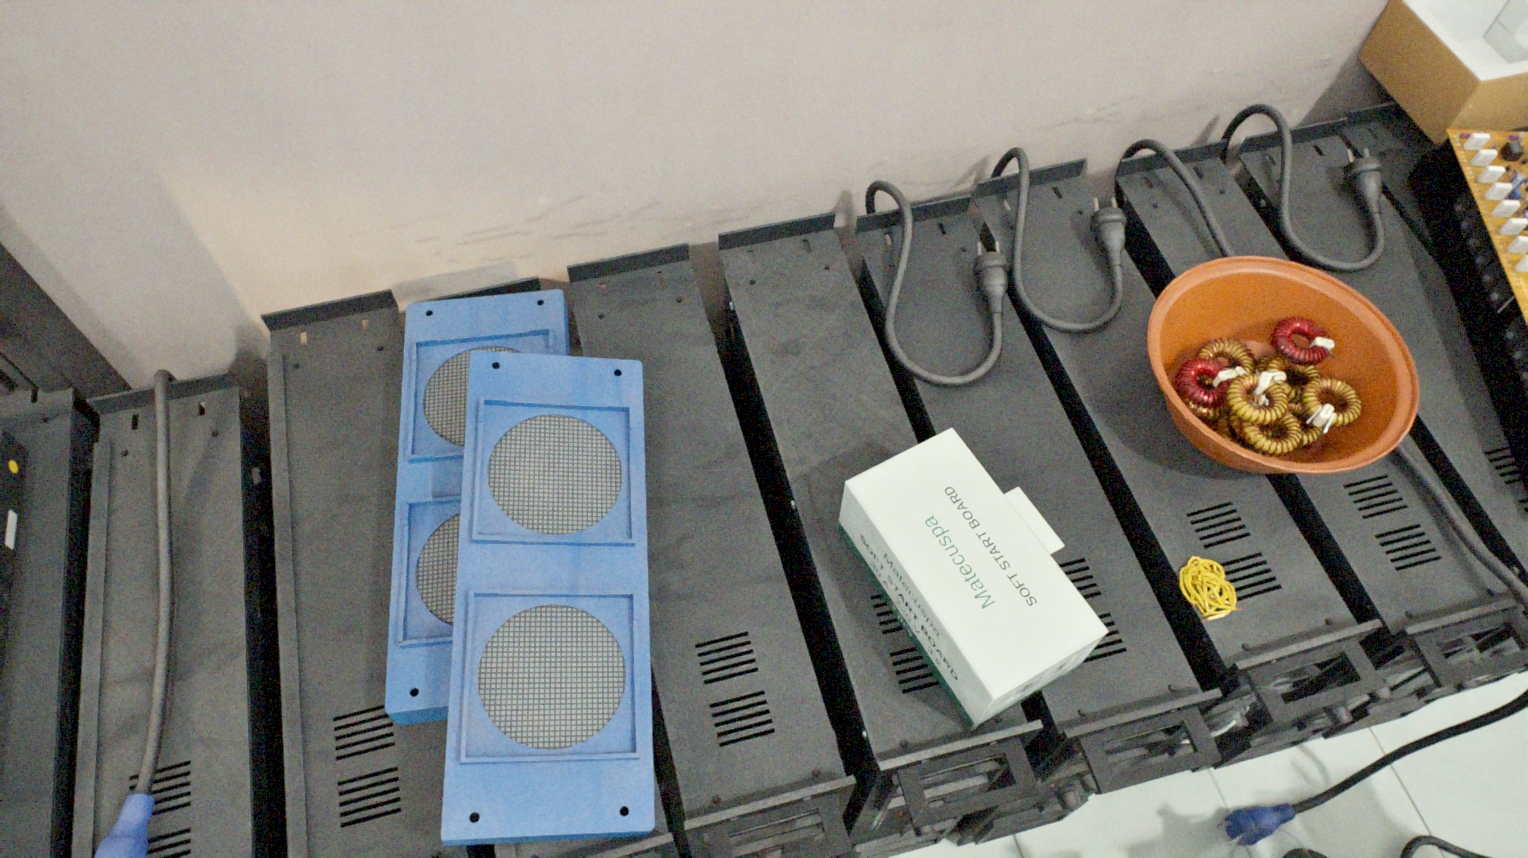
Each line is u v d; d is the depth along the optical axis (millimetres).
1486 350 1065
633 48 998
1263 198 1202
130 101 905
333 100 958
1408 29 1206
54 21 830
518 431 932
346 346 1080
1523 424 1008
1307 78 1302
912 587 854
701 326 1097
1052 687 897
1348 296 1021
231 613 929
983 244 1191
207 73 903
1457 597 946
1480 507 993
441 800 848
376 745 871
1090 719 886
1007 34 1109
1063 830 1297
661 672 901
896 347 1068
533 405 942
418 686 857
